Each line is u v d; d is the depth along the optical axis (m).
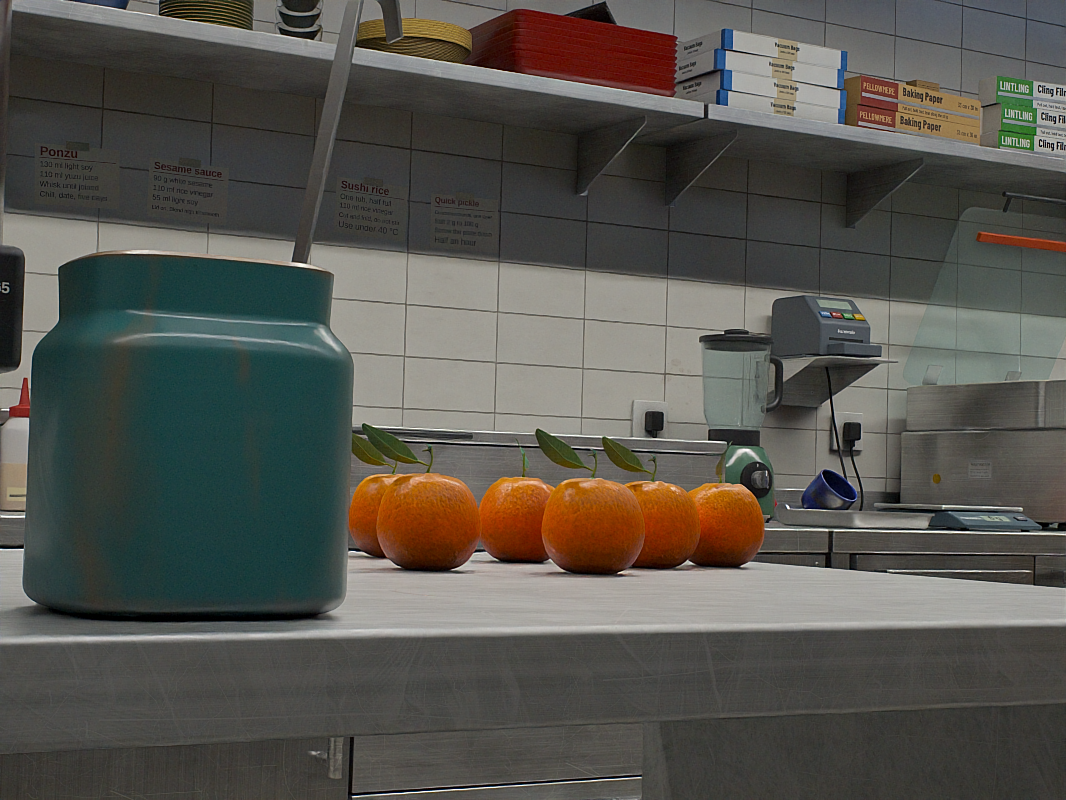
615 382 3.688
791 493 3.871
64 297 0.733
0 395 3.074
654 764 1.532
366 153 3.425
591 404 3.658
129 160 3.196
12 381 3.084
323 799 2.588
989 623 0.830
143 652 0.631
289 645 0.658
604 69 3.356
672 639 0.742
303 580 0.706
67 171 3.140
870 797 1.292
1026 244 3.941
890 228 4.062
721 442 3.315
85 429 0.683
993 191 4.172
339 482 0.722
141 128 3.209
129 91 3.200
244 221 3.300
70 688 0.618
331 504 0.717
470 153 3.536
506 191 3.574
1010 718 1.177
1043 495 3.610
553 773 2.777
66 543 0.687
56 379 0.704
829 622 0.787
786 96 3.585
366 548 1.333
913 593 1.047
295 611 0.707
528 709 0.707
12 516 2.382
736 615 0.811
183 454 0.683
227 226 3.283
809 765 1.353
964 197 4.175
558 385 3.621
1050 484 3.595
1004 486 3.704
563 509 1.157
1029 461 3.647
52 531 0.698
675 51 3.436
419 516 1.133
